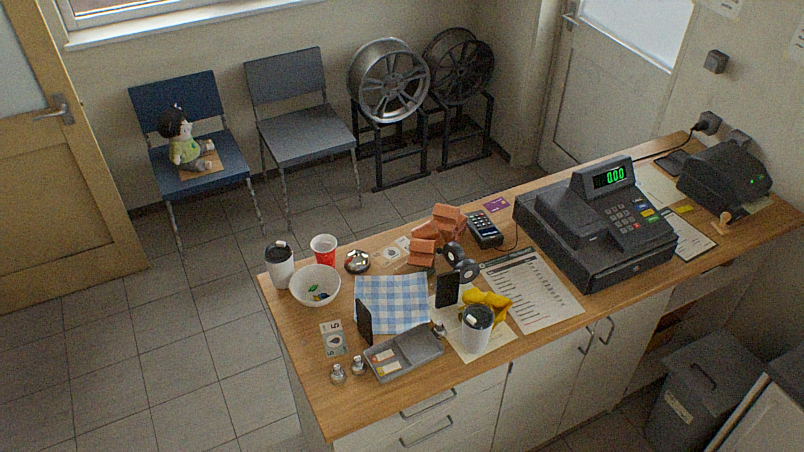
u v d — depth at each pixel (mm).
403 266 1868
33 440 2431
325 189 3616
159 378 2651
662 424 2294
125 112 3009
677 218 2031
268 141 3145
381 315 1725
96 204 2773
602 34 2924
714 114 2290
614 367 2161
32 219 2671
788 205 2091
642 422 2509
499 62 3546
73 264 2901
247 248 3247
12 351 2747
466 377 1592
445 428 1729
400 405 1521
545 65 3312
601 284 1750
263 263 3167
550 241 1848
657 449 2389
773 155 2121
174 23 2834
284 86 3222
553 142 3575
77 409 2536
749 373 2091
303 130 3221
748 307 2433
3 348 2759
